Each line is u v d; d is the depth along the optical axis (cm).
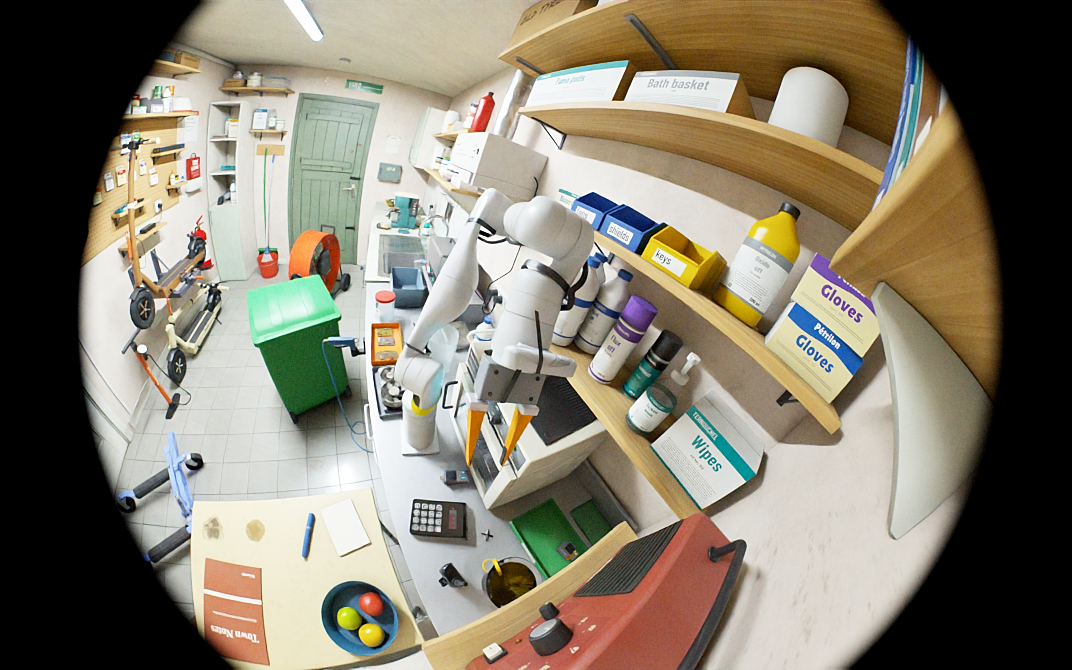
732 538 20.3
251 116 95.8
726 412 36.9
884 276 5.5
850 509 7.5
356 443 120.2
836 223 23.8
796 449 24.5
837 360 18.1
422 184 269.0
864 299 14.9
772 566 10.5
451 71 136.6
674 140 40.9
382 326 95.5
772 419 34.3
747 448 29.7
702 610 8.5
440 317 50.0
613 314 55.5
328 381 117.4
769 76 21.8
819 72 11.9
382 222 183.7
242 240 144.0
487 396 29.3
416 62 121.9
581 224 29.7
